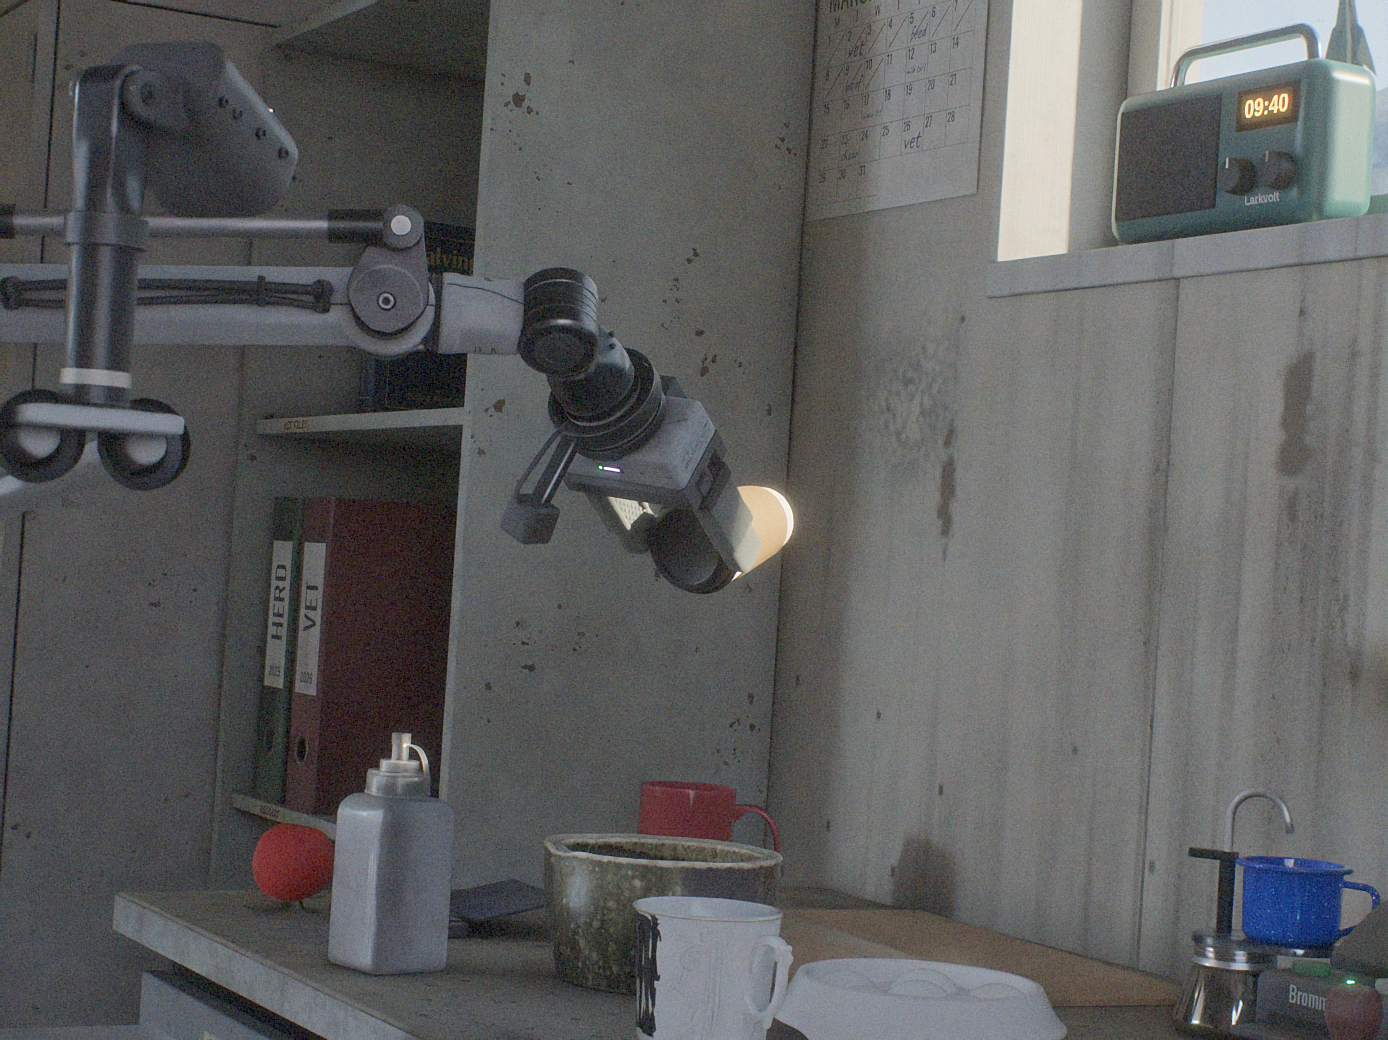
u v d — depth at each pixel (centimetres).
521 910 187.0
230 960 175.3
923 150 224.0
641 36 231.9
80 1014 274.8
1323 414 178.9
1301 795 178.4
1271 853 180.6
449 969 170.9
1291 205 188.4
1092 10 217.8
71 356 103.8
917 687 219.8
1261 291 185.3
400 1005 156.0
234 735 274.7
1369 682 173.4
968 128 218.3
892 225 227.9
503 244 225.4
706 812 210.0
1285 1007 149.3
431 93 285.0
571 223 228.7
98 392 103.6
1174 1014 164.1
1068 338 204.6
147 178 110.3
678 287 234.1
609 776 231.3
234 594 274.5
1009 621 209.0
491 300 146.0
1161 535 193.2
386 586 259.0
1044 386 207.0
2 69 283.5
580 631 229.6
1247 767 183.3
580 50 228.9
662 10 232.9
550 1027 151.8
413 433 250.4
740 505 159.0
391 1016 152.1
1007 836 207.3
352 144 280.5
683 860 177.8
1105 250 200.4
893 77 228.9
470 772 224.5
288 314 144.3
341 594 256.4
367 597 257.9
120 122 103.8
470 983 165.8
